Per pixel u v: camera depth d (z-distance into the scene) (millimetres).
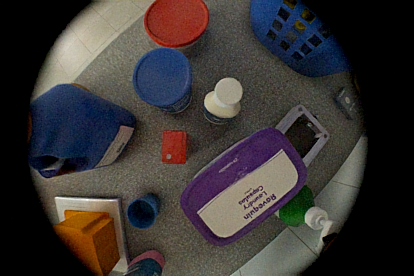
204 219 206
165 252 319
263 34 299
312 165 316
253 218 203
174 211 323
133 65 341
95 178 332
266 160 206
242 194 205
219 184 207
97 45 1312
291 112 304
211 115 256
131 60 342
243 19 337
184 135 210
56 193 335
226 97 179
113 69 342
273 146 207
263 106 326
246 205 204
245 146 208
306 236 253
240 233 202
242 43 334
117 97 339
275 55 330
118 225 310
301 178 203
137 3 1319
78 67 1309
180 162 208
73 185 334
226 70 333
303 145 310
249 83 329
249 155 207
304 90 324
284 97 325
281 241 292
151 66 238
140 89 237
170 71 236
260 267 274
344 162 313
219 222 205
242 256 313
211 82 332
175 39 264
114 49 345
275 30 262
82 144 192
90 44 1316
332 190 287
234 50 334
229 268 312
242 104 328
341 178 288
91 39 1319
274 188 204
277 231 313
